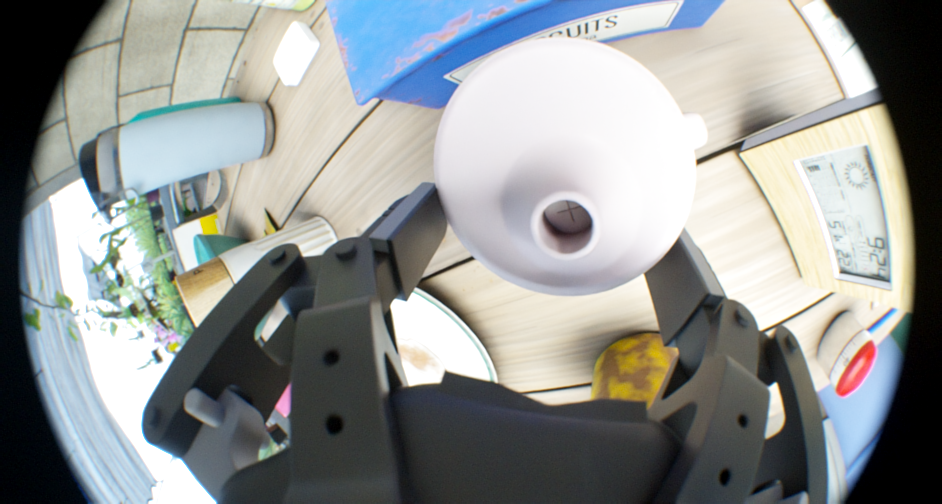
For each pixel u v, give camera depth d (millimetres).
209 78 418
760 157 77
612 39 99
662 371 126
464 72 115
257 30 199
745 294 121
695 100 97
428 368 281
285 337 58
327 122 212
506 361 236
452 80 121
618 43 104
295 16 172
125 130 77
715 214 118
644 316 164
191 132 147
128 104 203
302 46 170
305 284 54
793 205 70
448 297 233
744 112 82
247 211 357
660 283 67
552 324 200
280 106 232
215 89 476
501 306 213
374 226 71
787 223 82
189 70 328
